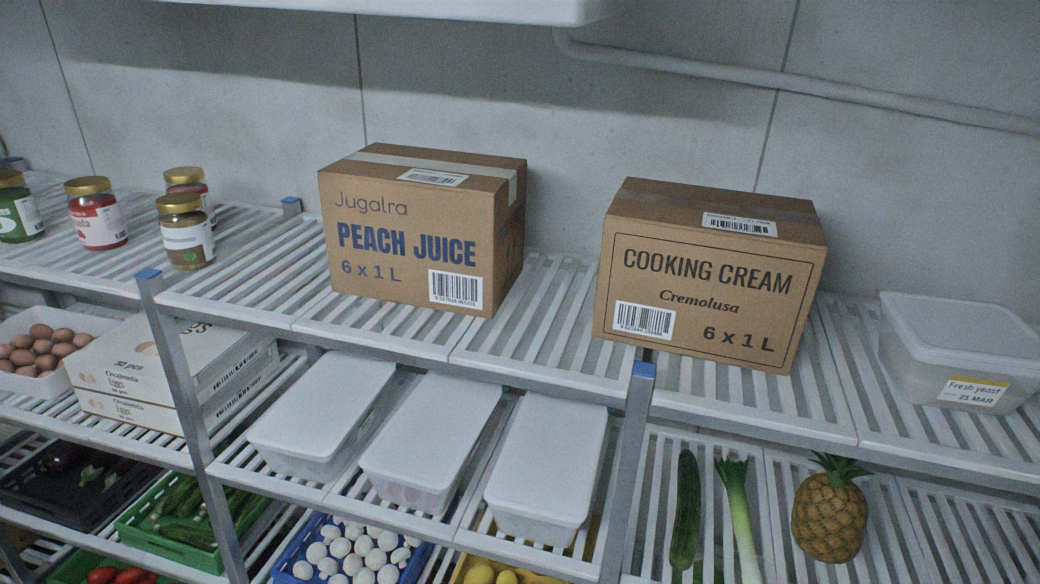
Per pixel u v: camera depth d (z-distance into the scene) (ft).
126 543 4.844
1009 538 3.695
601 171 3.776
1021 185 3.166
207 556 4.539
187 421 3.753
